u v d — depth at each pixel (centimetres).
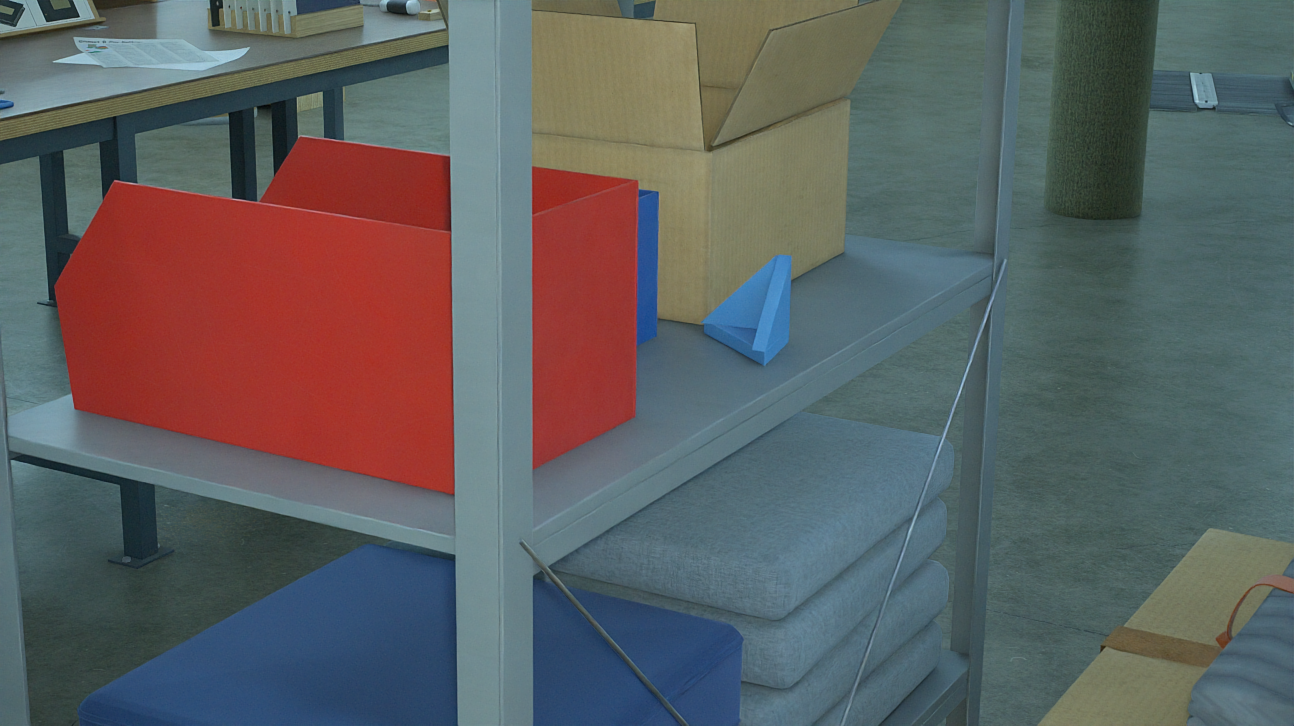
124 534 388.9
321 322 146.1
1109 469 443.8
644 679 154.3
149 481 148.6
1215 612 188.2
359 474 147.6
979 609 219.4
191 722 160.8
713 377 170.3
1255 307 568.6
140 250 153.0
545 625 177.0
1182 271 605.0
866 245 213.7
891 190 703.9
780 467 201.1
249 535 402.1
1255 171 741.6
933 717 212.9
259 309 148.7
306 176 170.5
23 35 416.5
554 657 171.1
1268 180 727.2
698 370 172.1
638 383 168.5
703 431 157.7
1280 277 599.8
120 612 367.0
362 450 147.0
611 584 191.4
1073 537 406.6
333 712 161.6
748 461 202.1
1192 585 194.2
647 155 182.9
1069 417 476.7
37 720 327.5
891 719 208.5
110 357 157.2
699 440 157.3
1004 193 206.7
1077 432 466.7
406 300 141.9
